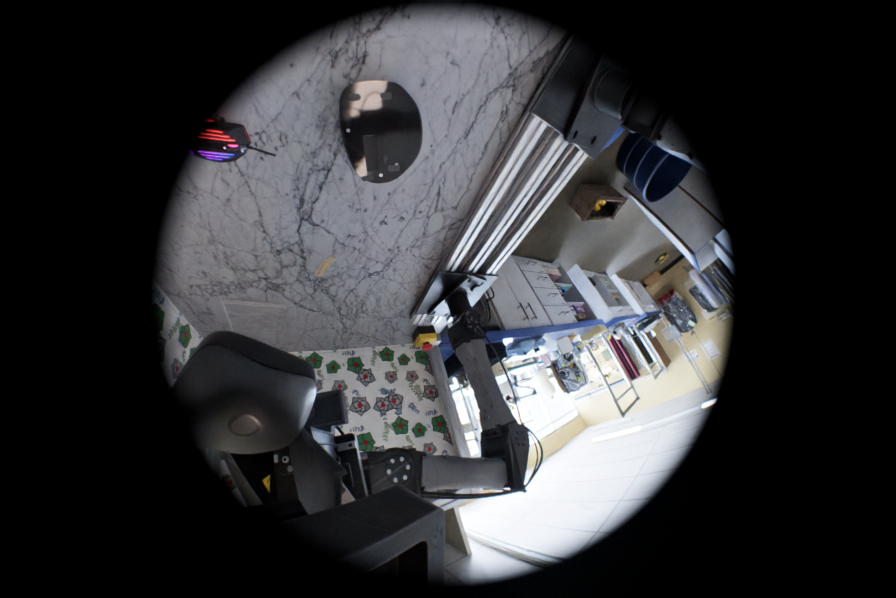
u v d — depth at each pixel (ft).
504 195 1.368
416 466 0.884
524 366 10.646
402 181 1.108
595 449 12.257
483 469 1.052
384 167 0.866
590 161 4.692
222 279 1.194
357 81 0.679
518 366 10.538
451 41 0.636
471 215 1.386
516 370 10.632
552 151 1.064
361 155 0.805
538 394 19.801
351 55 0.597
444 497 0.829
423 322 2.537
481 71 0.754
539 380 15.838
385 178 0.898
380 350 2.719
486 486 1.011
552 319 5.352
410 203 1.235
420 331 2.541
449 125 0.929
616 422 14.890
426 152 1.013
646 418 12.571
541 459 1.103
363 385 2.373
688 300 12.673
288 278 1.399
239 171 0.776
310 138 0.796
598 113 0.861
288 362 0.258
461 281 1.811
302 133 0.767
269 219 1.022
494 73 0.768
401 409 2.376
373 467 0.779
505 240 1.685
